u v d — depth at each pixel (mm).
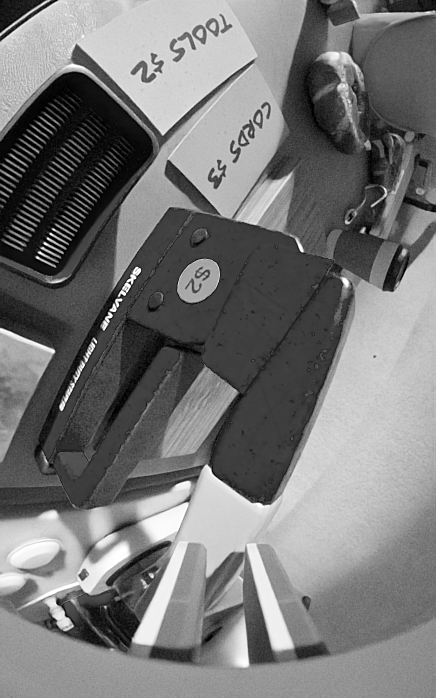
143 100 93
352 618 337
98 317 146
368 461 460
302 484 512
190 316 111
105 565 259
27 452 151
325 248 279
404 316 499
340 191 279
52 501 216
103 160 93
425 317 473
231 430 88
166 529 345
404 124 207
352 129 163
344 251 293
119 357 145
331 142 214
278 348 88
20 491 194
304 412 79
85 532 259
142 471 278
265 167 176
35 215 92
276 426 81
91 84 63
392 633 270
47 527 202
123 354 146
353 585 375
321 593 399
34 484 168
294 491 515
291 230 212
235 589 325
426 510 362
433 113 149
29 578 218
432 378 436
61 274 106
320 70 121
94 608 319
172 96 100
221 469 86
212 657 177
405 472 413
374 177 308
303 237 232
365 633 302
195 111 115
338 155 235
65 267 109
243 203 182
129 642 212
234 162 154
